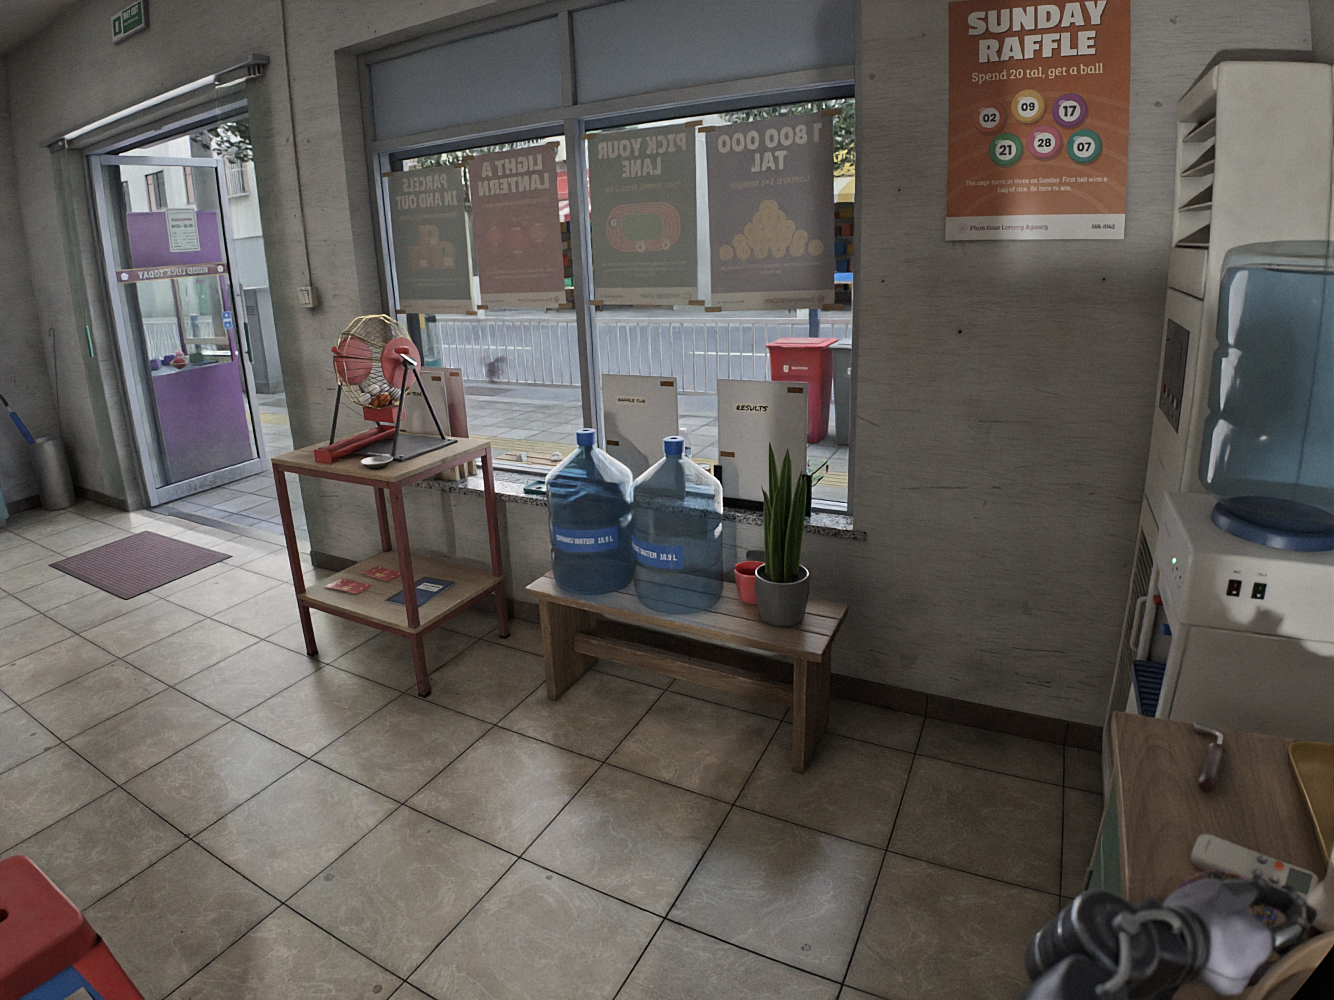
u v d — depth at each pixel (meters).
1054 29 1.619
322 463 2.411
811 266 2.186
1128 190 1.634
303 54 2.788
